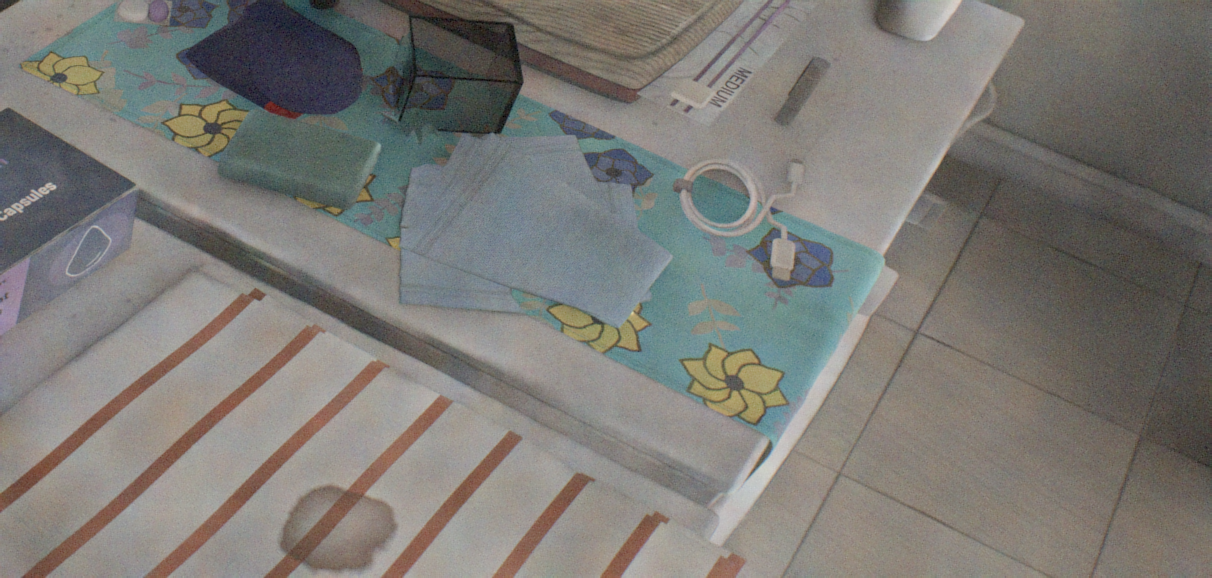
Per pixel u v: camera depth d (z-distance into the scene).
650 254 1.088
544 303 1.063
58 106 1.145
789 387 1.036
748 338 1.066
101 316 0.998
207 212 1.085
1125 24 2.320
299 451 0.938
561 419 1.020
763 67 1.312
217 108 1.167
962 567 1.986
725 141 1.229
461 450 0.955
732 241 1.138
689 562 0.917
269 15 1.232
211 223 1.082
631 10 1.267
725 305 1.087
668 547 0.923
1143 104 2.394
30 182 0.978
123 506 0.890
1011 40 1.402
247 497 0.907
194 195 1.095
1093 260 2.483
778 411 1.019
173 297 1.015
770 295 1.101
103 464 0.910
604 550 0.915
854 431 2.134
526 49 1.242
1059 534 2.049
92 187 0.982
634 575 0.904
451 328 1.035
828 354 1.073
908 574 1.966
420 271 1.066
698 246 1.129
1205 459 2.190
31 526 0.872
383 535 0.901
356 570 0.881
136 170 1.106
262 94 1.177
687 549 0.924
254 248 1.073
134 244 1.051
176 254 1.049
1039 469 2.131
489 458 0.953
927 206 1.303
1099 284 2.441
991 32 1.405
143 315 1.000
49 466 0.903
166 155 1.122
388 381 0.988
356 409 0.967
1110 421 2.222
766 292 1.102
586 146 1.197
